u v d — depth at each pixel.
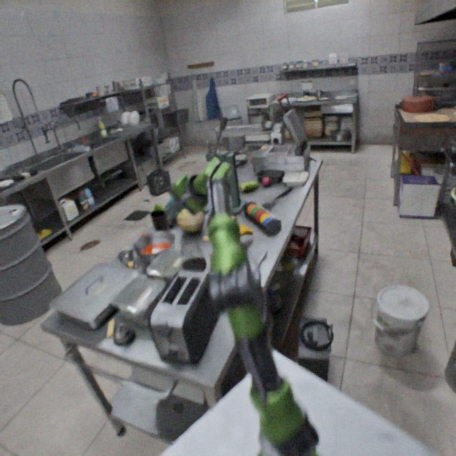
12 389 1.997
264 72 5.795
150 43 5.815
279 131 2.695
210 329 1.074
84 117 4.632
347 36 4.963
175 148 6.118
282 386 0.521
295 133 2.175
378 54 4.911
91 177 4.103
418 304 1.743
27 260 2.492
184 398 1.584
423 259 2.602
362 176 4.349
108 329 1.160
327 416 0.785
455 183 3.089
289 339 2.104
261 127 3.972
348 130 5.488
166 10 5.898
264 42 5.526
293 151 2.337
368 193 3.858
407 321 1.677
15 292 2.462
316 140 5.494
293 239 2.773
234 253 0.531
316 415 0.792
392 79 5.006
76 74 4.403
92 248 3.603
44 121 4.030
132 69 5.458
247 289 0.490
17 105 3.666
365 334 2.033
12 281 2.423
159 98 5.588
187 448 0.762
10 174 3.426
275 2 5.126
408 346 1.788
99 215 4.421
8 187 3.121
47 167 4.012
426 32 4.509
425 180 3.178
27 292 2.517
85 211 4.093
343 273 2.616
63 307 1.210
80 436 1.668
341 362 1.878
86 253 3.520
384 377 1.737
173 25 5.997
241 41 5.671
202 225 1.712
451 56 4.526
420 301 1.760
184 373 0.961
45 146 4.087
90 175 4.083
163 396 0.973
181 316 0.935
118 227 3.992
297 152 2.205
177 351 0.975
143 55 5.677
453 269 2.429
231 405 0.854
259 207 1.770
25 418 1.799
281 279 2.329
